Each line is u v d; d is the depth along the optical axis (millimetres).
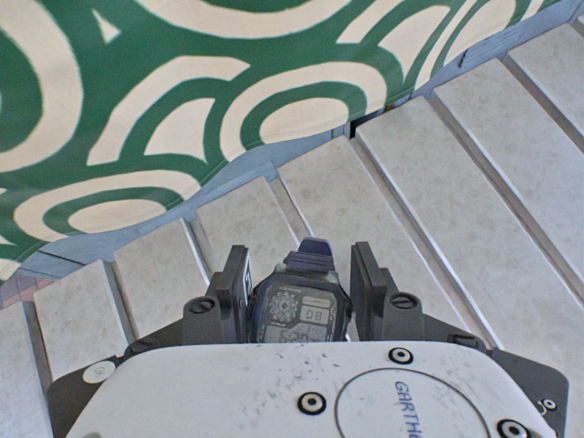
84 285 217
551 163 204
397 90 219
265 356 89
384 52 182
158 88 151
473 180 207
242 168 616
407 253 199
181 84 159
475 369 83
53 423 90
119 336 205
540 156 206
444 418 69
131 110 149
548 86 219
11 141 134
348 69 184
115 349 203
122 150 163
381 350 90
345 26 158
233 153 226
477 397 74
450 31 198
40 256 560
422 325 109
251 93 184
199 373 84
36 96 121
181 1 128
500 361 104
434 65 219
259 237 213
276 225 214
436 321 120
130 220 219
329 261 163
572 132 214
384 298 129
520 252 192
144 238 222
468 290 189
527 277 187
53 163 152
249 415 70
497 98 221
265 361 87
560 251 190
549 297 183
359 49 174
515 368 101
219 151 215
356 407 71
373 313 127
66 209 190
